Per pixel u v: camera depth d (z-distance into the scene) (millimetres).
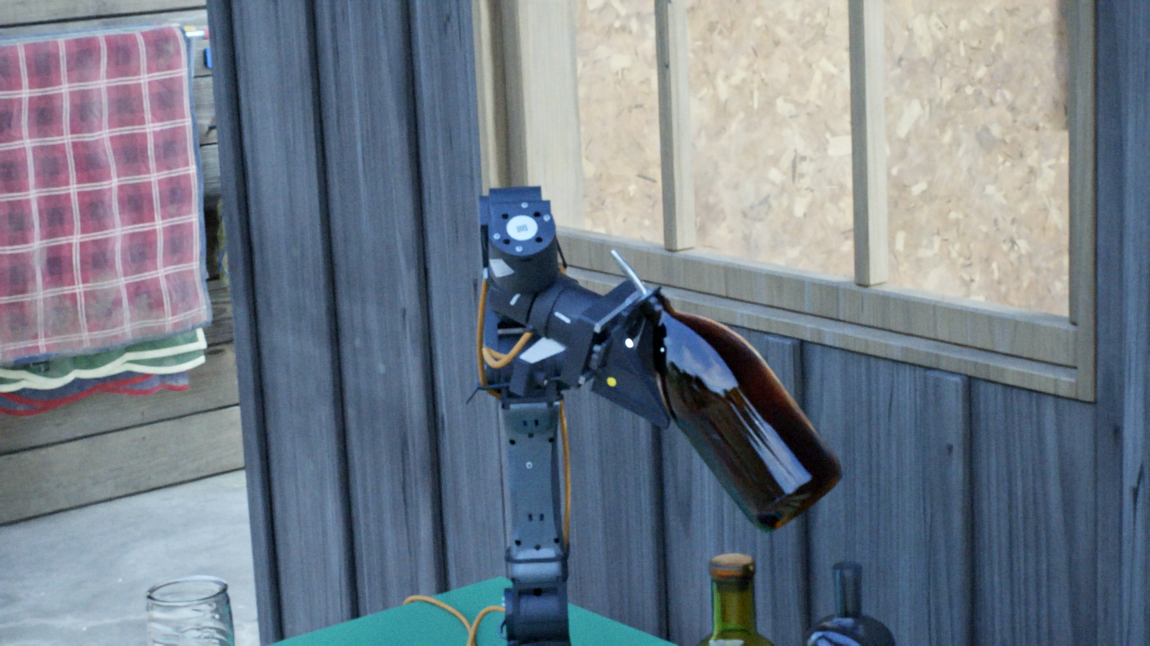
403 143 3065
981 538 2319
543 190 2942
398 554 3304
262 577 3636
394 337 3209
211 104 6333
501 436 3024
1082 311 2151
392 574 3328
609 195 3254
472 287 3020
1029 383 2222
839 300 2472
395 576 3322
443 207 3045
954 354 2303
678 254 2693
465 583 3164
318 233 3297
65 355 5801
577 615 2651
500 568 3082
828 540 2516
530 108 2910
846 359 2441
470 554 3140
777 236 3469
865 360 2417
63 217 5748
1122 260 2106
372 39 3121
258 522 3614
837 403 2465
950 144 3678
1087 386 2161
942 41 3633
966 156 3706
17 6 5941
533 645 2324
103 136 5793
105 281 5822
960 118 3684
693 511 2707
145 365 6083
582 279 2804
